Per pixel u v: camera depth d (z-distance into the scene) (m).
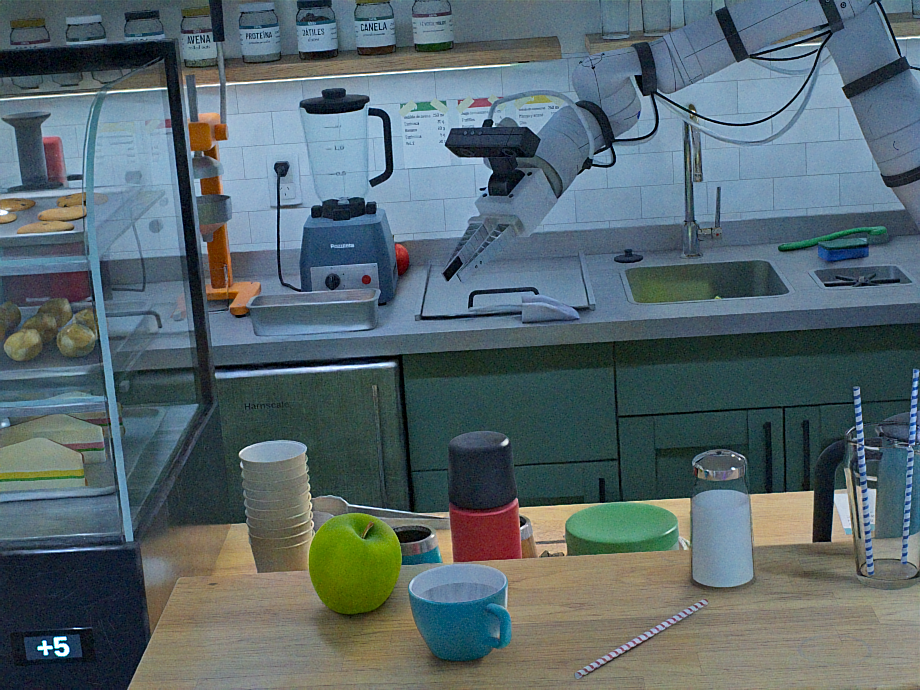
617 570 1.775
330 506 2.411
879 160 2.181
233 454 3.435
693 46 2.147
